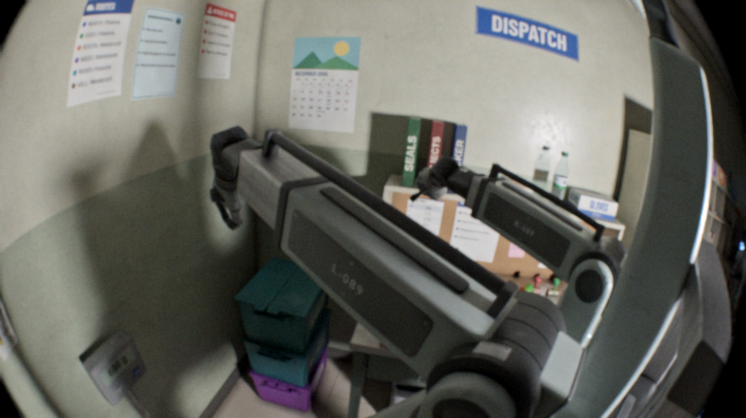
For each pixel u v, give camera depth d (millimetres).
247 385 1524
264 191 412
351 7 1189
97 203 640
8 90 166
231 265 1436
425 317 263
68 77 420
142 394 788
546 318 253
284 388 1308
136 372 664
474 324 243
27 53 193
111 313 699
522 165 1257
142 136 782
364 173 1421
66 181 509
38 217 409
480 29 1109
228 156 477
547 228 498
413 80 1248
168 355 977
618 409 258
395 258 298
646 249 225
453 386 203
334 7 1202
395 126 1327
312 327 1347
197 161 1087
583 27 962
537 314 255
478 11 1081
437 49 1182
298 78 1341
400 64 1237
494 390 189
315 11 1223
